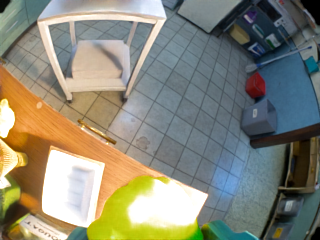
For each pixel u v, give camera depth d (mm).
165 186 71
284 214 1273
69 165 209
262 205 1458
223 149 1355
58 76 624
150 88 1226
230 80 1632
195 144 1256
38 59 925
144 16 382
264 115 1187
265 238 1261
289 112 1087
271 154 1696
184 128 1252
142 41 1316
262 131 1316
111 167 256
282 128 1123
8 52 772
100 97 1071
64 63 1014
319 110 653
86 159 211
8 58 775
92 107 1036
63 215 169
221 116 1433
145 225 51
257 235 1349
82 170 216
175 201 67
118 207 52
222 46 1785
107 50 822
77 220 175
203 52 1579
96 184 198
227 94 1545
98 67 781
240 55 1928
